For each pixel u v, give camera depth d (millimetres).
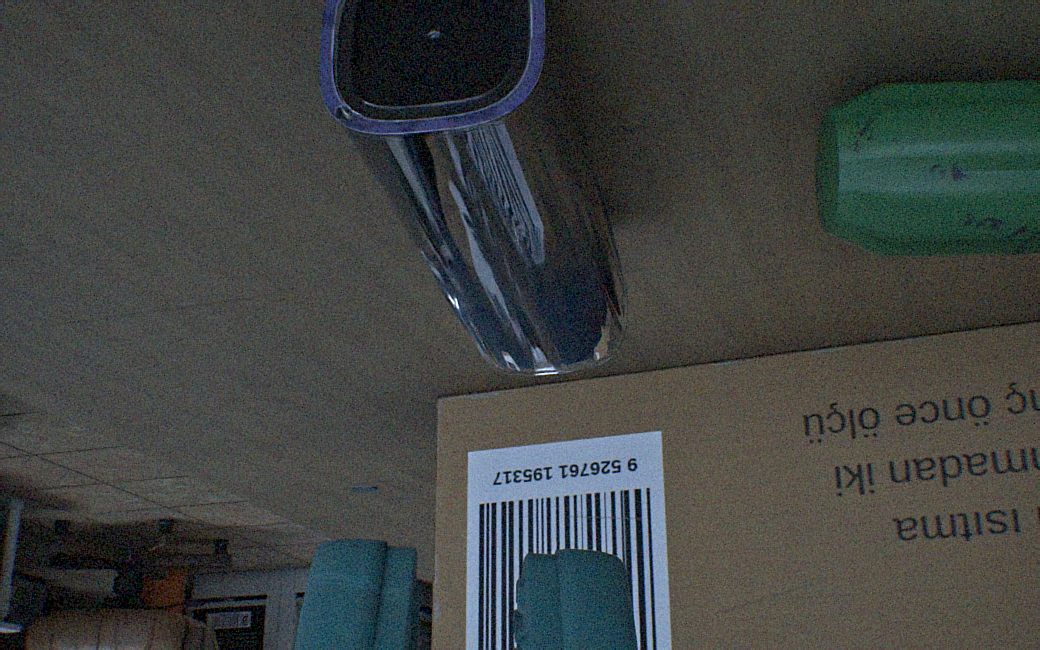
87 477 3766
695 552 335
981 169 205
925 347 331
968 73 217
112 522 4335
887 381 332
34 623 4160
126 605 4341
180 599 5044
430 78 178
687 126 233
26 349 341
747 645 322
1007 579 305
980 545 310
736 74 216
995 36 206
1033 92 210
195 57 211
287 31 204
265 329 328
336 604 128
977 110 205
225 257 286
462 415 375
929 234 209
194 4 197
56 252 283
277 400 383
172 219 268
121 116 229
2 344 337
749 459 338
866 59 212
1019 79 218
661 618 332
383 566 135
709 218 268
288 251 283
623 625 130
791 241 279
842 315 321
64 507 4124
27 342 336
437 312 317
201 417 399
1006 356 323
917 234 209
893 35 206
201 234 275
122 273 294
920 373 330
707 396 349
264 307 314
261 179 251
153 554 4329
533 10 177
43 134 234
